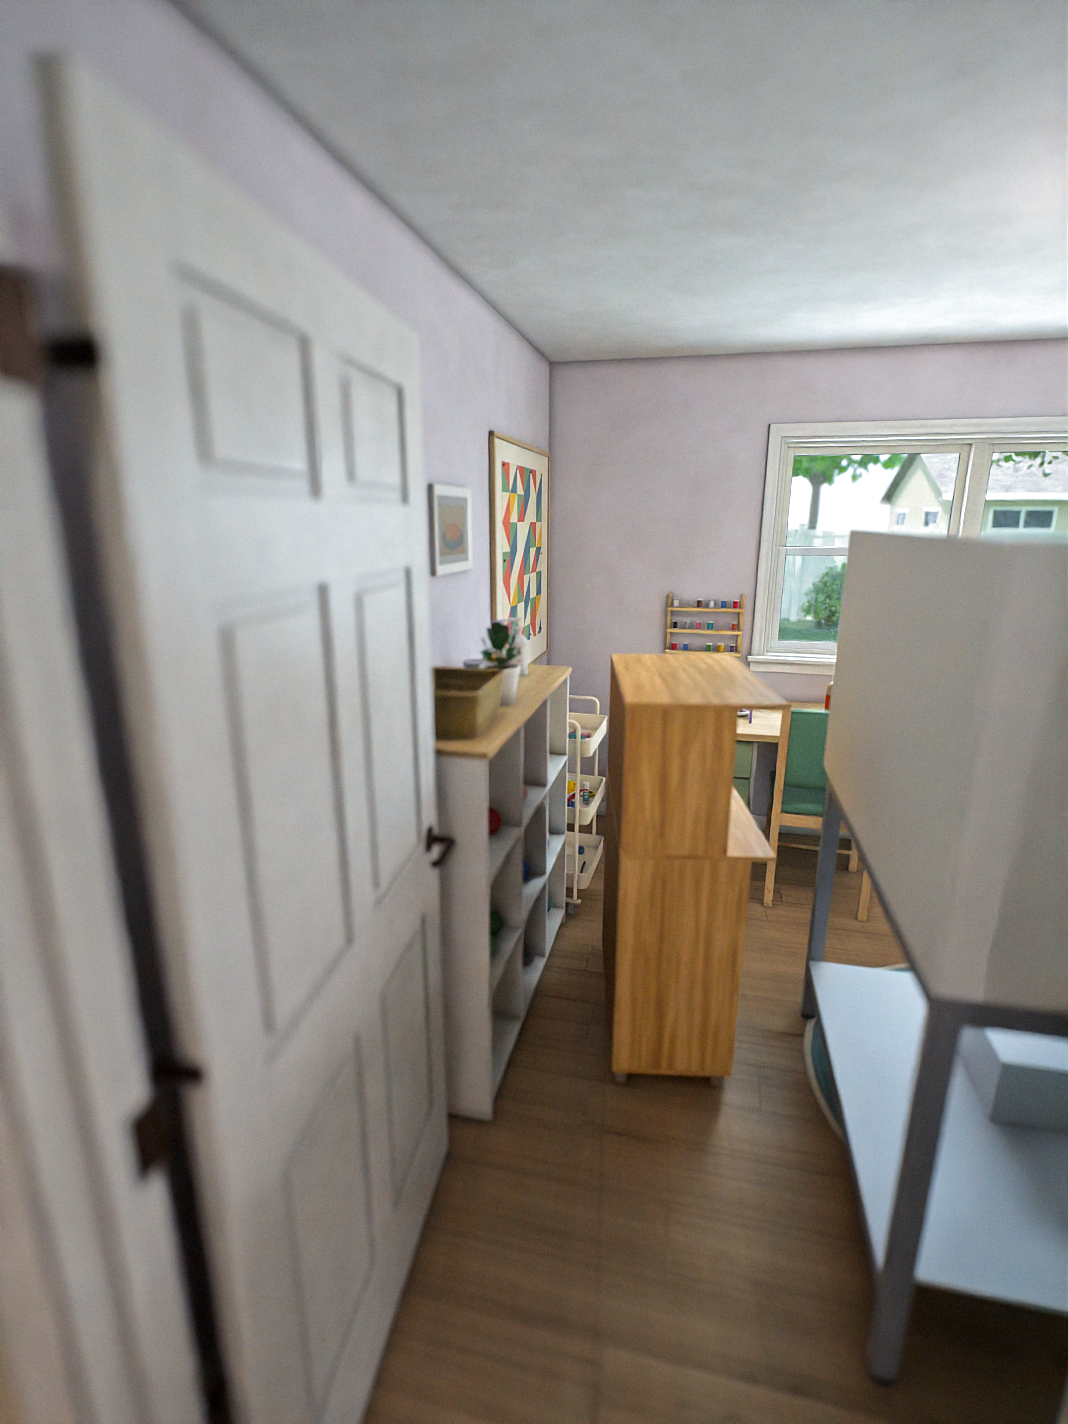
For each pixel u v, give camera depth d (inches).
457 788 71.17
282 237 35.32
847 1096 72.93
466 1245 67.31
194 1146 33.38
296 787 39.44
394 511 52.63
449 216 74.14
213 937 31.95
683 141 59.30
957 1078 75.34
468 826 71.98
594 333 120.56
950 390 128.84
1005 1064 68.17
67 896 23.97
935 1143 50.15
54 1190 24.60
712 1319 61.15
